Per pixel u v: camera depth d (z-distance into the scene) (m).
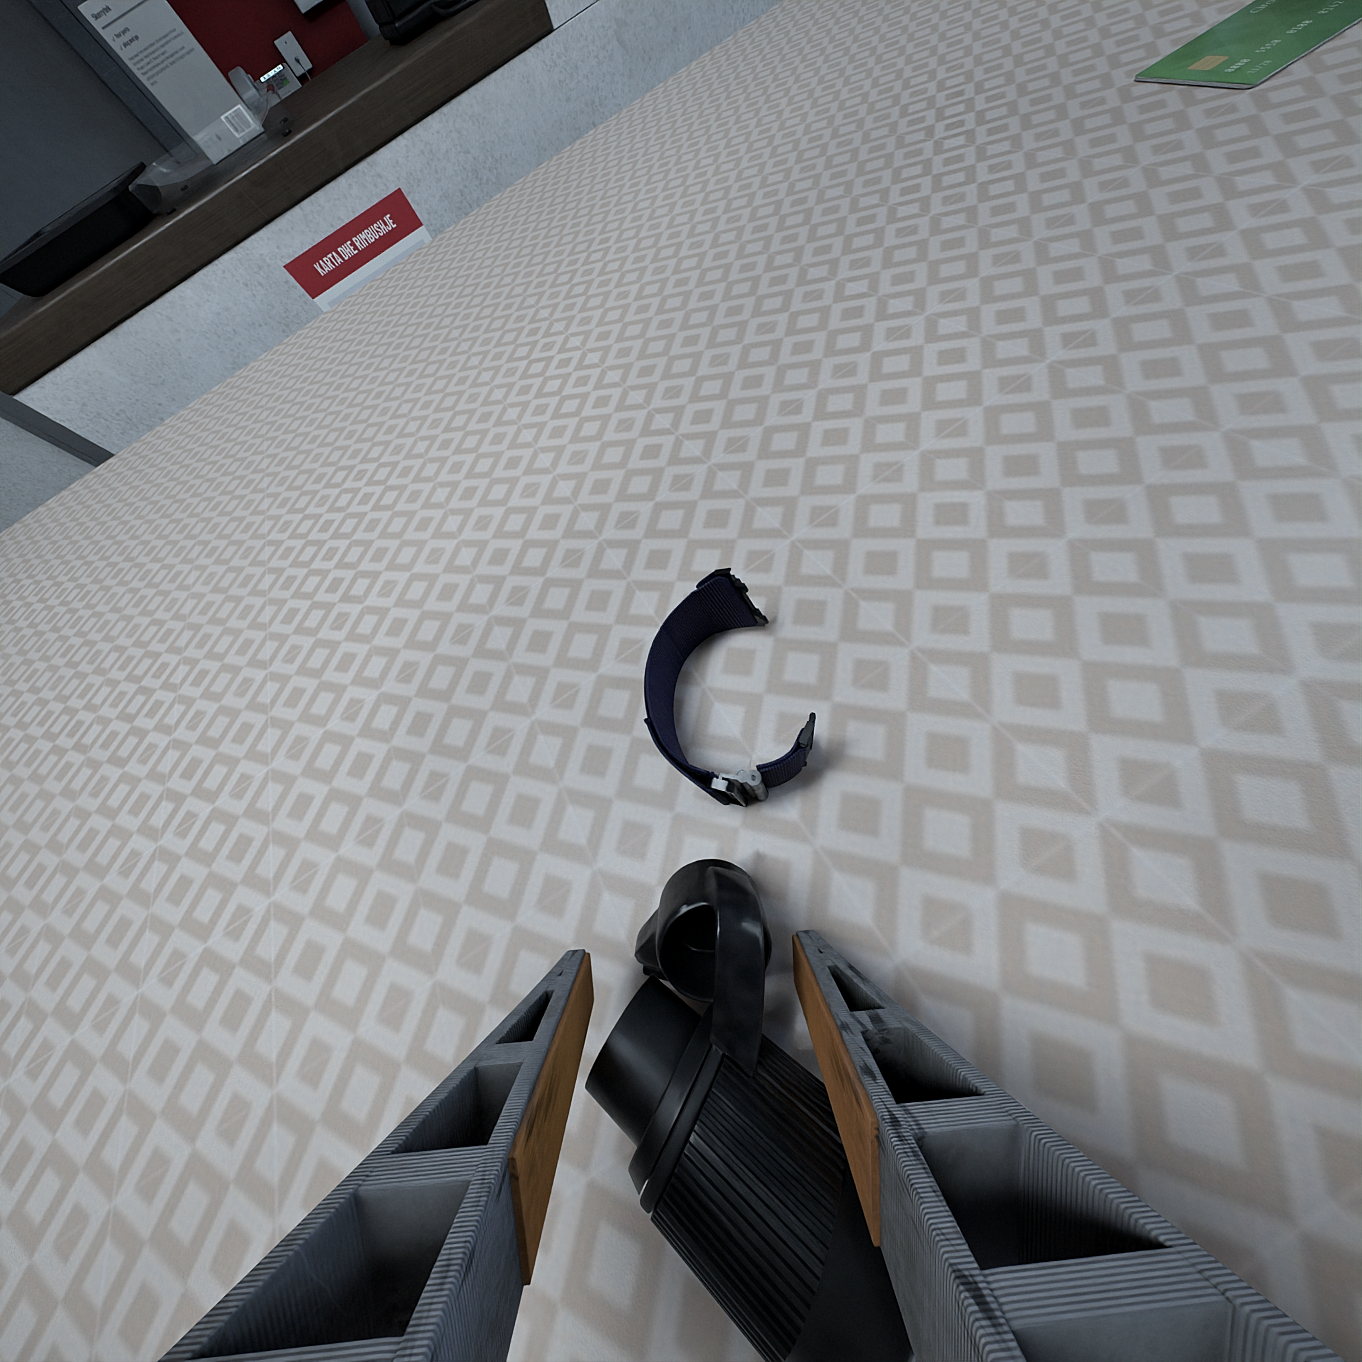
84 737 0.206
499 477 0.199
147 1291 0.100
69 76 1.107
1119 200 0.160
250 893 0.140
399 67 0.372
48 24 1.013
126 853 0.164
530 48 0.400
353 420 0.270
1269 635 0.092
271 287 0.427
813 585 0.128
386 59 0.426
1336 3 0.170
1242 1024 0.071
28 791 0.200
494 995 0.106
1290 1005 0.071
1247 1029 0.071
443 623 0.168
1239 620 0.095
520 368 0.237
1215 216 0.144
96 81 1.128
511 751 0.134
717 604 0.117
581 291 0.255
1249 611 0.095
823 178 0.230
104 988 0.140
